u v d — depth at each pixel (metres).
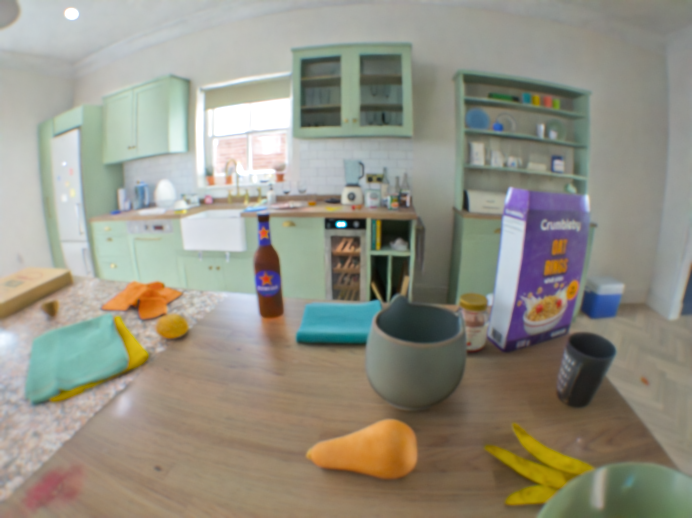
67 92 2.704
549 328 0.543
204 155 2.974
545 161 2.393
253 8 2.316
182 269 2.518
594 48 1.987
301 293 2.418
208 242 2.381
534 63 2.168
